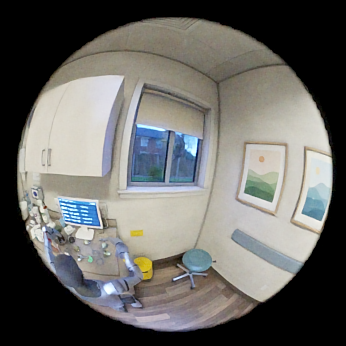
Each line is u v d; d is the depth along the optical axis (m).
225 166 1.107
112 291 0.117
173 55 0.599
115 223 0.789
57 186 0.464
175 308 0.317
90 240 0.492
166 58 0.645
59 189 0.480
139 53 0.481
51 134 0.209
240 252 0.718
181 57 0.632
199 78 0.907
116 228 0.781
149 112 0.860
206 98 1.013
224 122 1.086
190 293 0.586
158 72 0.686
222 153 1.149
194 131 1.128
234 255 0.771
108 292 0.100
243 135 0.862
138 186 0.970
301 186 0.293
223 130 1.114
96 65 0.317
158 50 0.493
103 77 0.285
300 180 0.308
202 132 1.183
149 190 0.901
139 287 0.610
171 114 0.965
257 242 0.571
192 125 1.101
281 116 0.404
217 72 0.801
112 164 0.729
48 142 0.206
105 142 0.445
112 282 0.163
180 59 0.674
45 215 0.268
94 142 0.389
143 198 0.905
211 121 1.087
